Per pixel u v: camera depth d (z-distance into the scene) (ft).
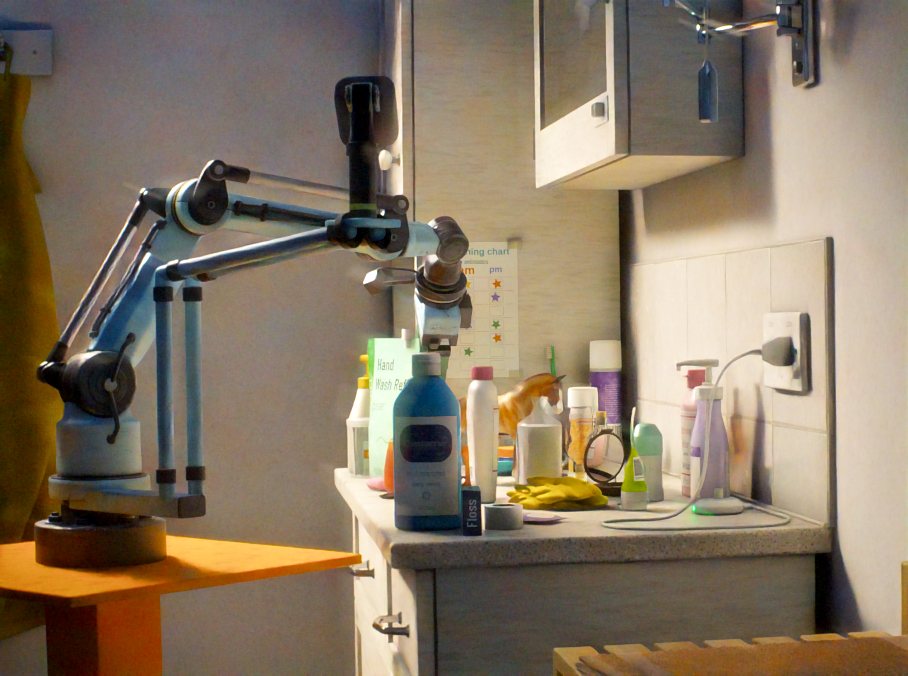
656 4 7.661
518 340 9.811
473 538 6.467
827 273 6.630
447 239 8.127
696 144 7.686
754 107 7.579
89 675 7.193
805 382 6.814
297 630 11.053
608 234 9.902
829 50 6.625
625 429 10.111
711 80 5.674
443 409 6.722
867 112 6.244
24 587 6.584
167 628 10.917
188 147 10.958
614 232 9.908
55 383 7.435
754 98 7.577
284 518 11.045
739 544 6.577
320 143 11.097
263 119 11.038
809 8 6.762
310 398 11.077
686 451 7.840
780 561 6.644
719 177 8.132
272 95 11.048
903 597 5.396
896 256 5.995
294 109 11.070
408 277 8.349
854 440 6.421
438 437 6.715
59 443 7.291
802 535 6.618
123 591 6.552
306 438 11.071
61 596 6.399
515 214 9.815
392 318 11.166
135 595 6.596
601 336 9.892
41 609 10.605
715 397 7.518
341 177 11.118
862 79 6.286
